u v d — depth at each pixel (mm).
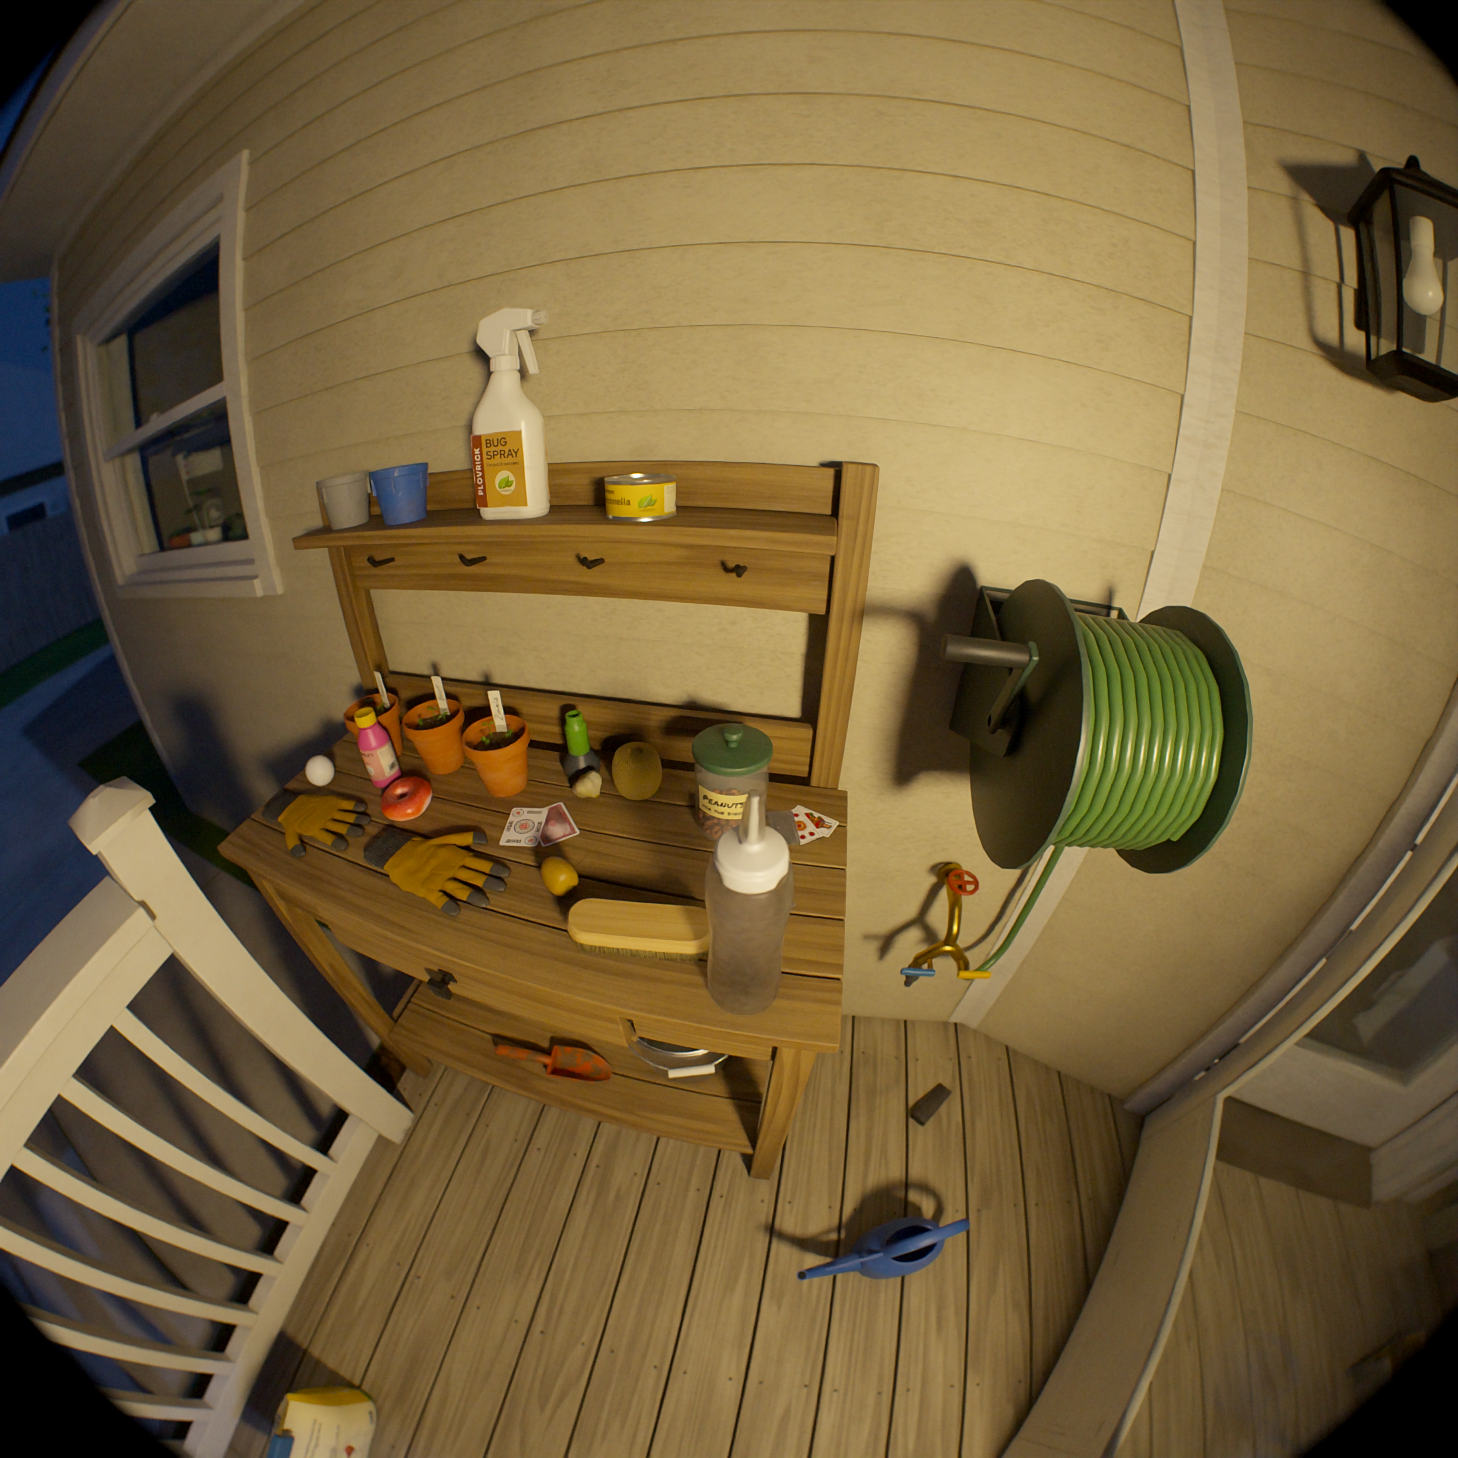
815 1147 938
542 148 473
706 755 645
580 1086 860
